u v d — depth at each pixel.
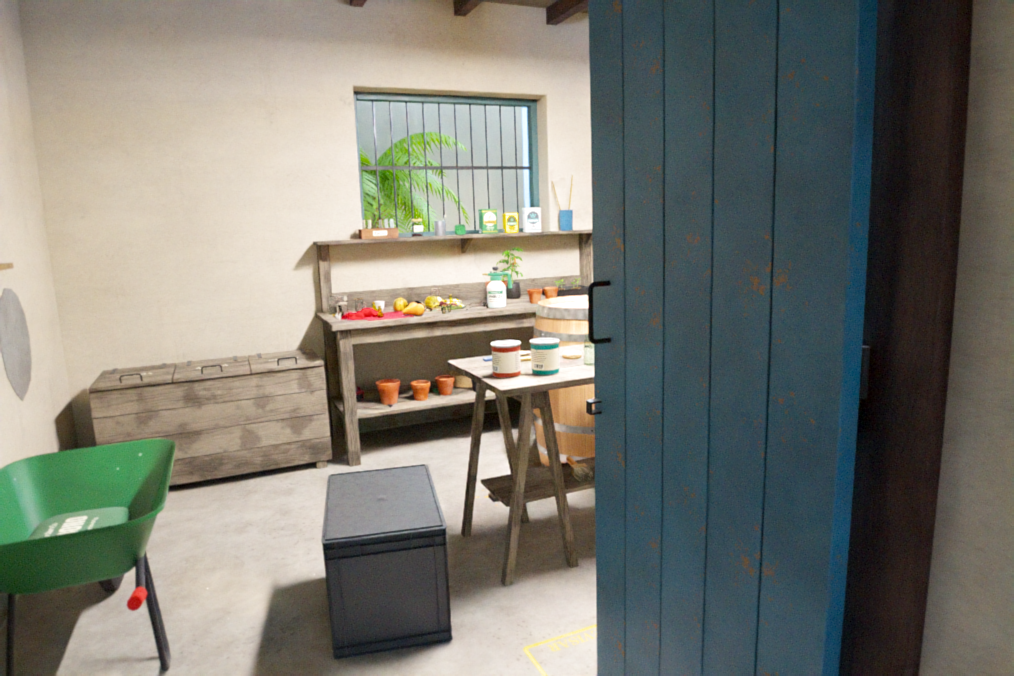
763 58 0.907
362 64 4.181
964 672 0.807
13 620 1.995
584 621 2.285
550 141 4.790
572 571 2.621
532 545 2.848
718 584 1.114
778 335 0.934
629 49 1.207
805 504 0.915
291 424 3.745
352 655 2.121
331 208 4.233
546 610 2.360
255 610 2.414
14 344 2.837
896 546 0.845
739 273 0.997
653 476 1.273
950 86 0.723
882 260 0.825
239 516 3.233
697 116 1.050
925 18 0.739
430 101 4.554
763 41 0.903
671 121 1.114
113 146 3.689
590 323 1.351
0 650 2.188
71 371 3.760
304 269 4.219
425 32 4.312
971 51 0.729
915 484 0.812
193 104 3.825
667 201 1.147
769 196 0.924
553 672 2.026
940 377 0.786
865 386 0.853
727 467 1.065
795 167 0.875
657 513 1.271
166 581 2.632
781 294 0.921
